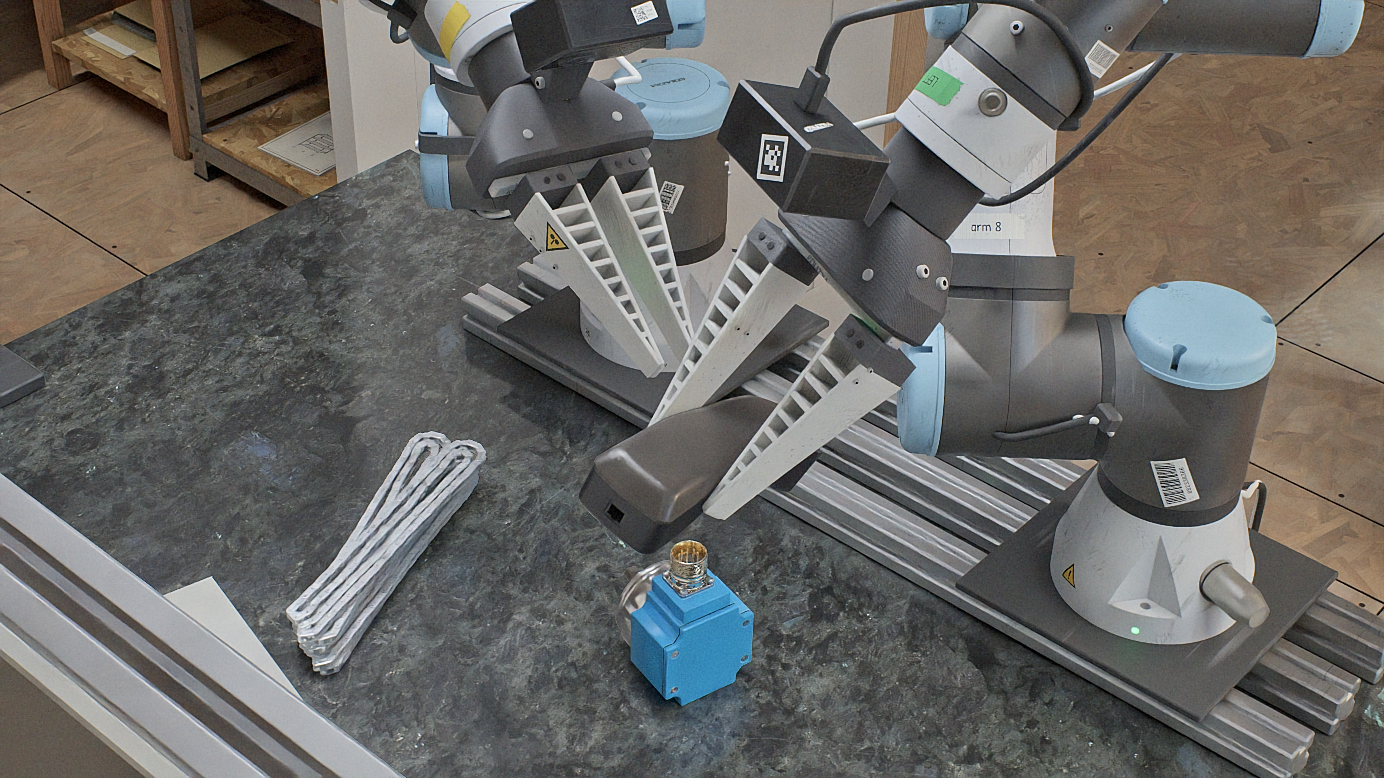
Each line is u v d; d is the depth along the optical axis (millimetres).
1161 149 3700
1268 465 2951
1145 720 1267
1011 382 1188
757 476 950
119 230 3401
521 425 1498
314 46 3741
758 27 2608
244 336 1583
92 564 460
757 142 887
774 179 875
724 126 909
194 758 413
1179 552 1244
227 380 1536
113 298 1622
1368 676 1295
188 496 1424
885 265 916
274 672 1284
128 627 446
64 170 3556
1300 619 1312
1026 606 1296
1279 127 3778
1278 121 3796
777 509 1426
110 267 3309
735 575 1369
